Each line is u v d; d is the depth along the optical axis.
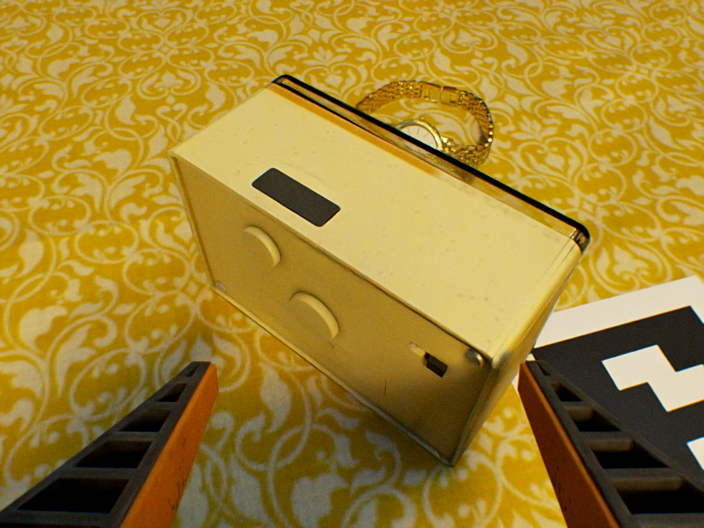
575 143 0.284
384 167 0.162
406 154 0.166
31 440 0.188
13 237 0.242
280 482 0.181
